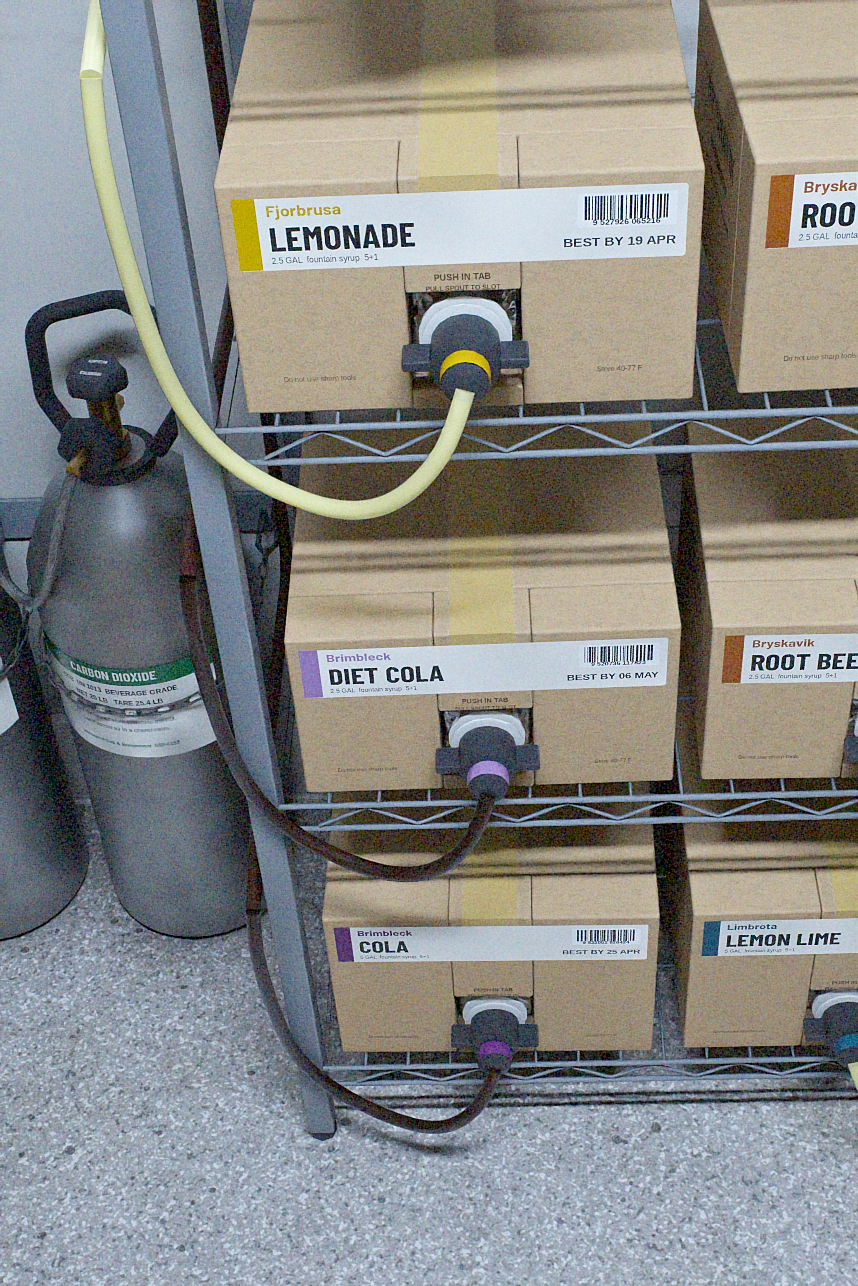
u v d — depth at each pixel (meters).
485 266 1.085
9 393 1.712
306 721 1.358
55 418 1.603
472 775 1.337
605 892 1.539
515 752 1.360
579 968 1.570
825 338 1.124
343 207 1.058
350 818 1.616
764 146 1.051
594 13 1.199
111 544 1.582
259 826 1.428
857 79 1.109
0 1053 1.844
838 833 1.574
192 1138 1.759
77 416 1.729
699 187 1.047
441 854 1.579
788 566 1.333
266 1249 1.668
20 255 1.607
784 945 1.544
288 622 1.316
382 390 1.149
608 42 1.165
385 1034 1.648
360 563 1.361
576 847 1.578
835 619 1.288
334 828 1.426
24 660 1.774
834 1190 1.683
